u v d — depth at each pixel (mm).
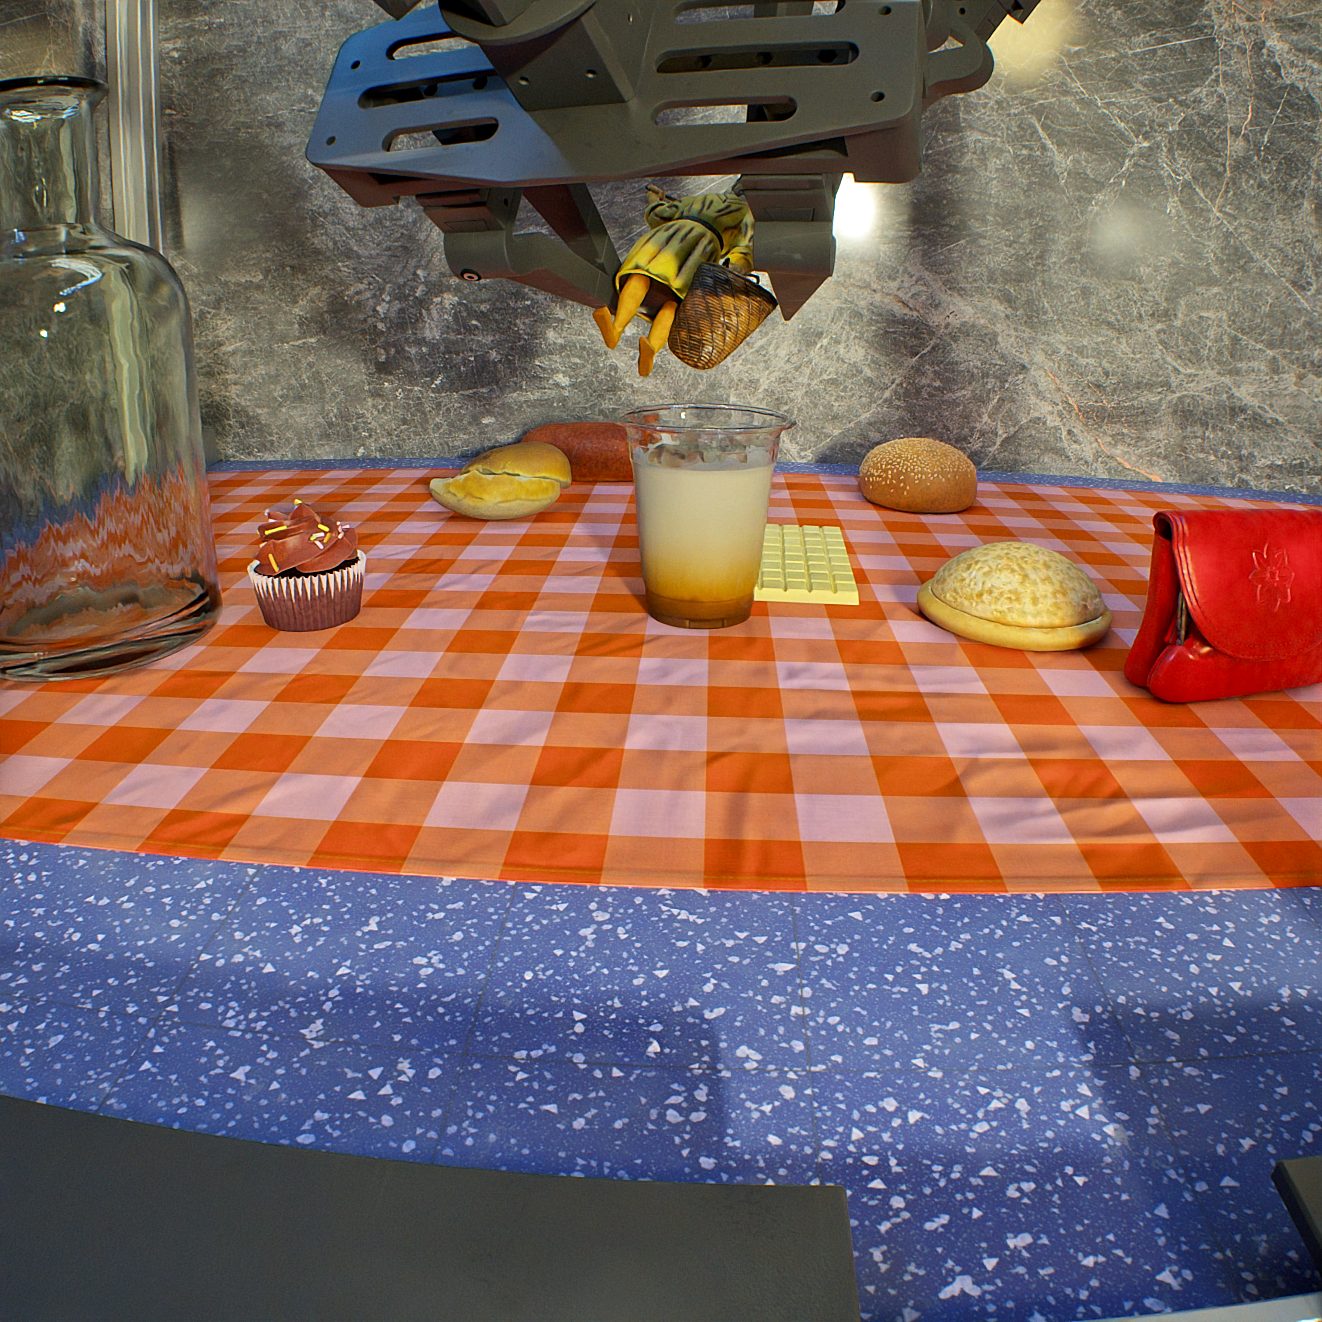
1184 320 920
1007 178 883
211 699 457
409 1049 254
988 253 912
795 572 619
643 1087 243
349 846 343
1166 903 312
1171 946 290
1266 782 385
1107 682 484
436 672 490
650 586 549
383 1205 177
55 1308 146
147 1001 263
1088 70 836
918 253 917
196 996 267
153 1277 156
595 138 206
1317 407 940
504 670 493
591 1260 168
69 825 347
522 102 210
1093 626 519
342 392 998
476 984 279
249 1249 164
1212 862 331
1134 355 938
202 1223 169
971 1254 193
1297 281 893
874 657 513
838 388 972
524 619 561
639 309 315
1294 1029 250
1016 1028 260
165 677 480
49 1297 148
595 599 594
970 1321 178
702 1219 177
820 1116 234
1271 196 864
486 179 213
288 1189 179
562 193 283
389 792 380
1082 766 401
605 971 286
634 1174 217
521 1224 175
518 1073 247
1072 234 898
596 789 385
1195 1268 183
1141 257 900
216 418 1014
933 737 427
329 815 362
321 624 541
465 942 297
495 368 983
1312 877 319
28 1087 227
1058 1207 203
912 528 760
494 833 354
